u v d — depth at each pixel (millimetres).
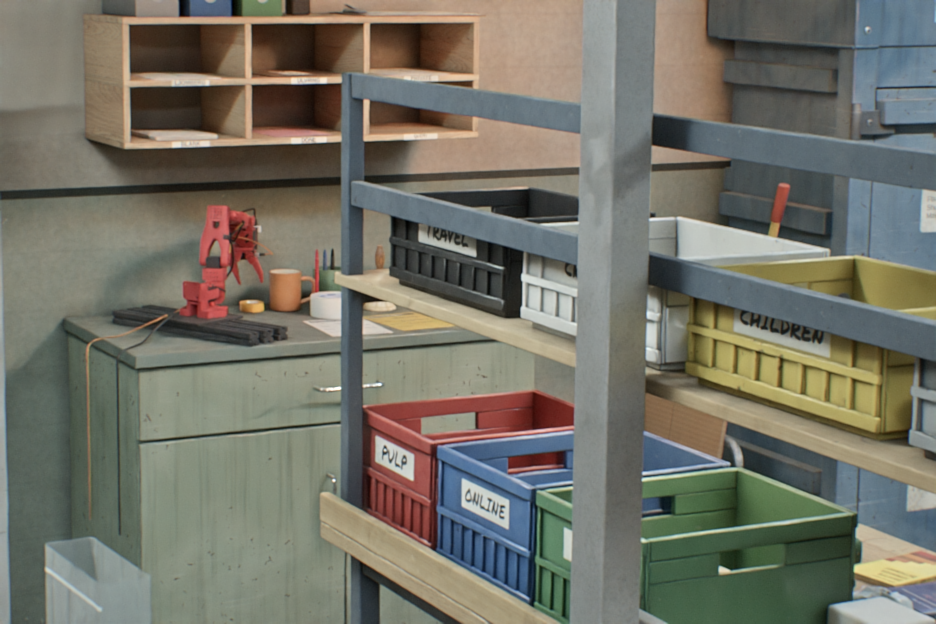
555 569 3073
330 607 4948
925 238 5375
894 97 5260
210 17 4835
